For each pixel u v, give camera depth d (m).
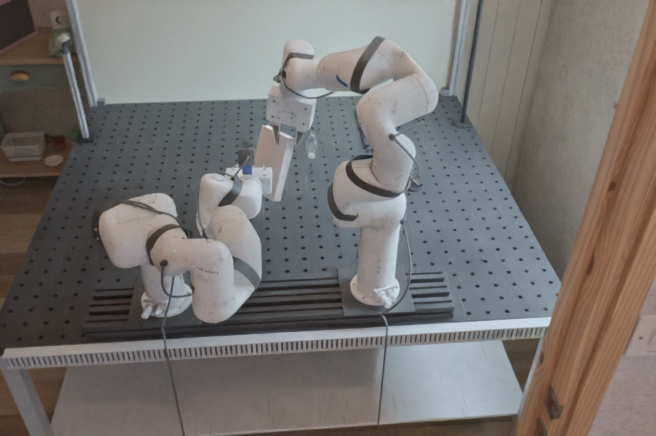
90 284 1.750
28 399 1.706
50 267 1.804
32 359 1.564
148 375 2.107
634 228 0.834
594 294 0.914
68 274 1.781
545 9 2.614
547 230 2.753
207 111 2.553
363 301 1.630
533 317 1.665
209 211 1.549
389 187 1.373
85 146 2.331
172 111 2.551
